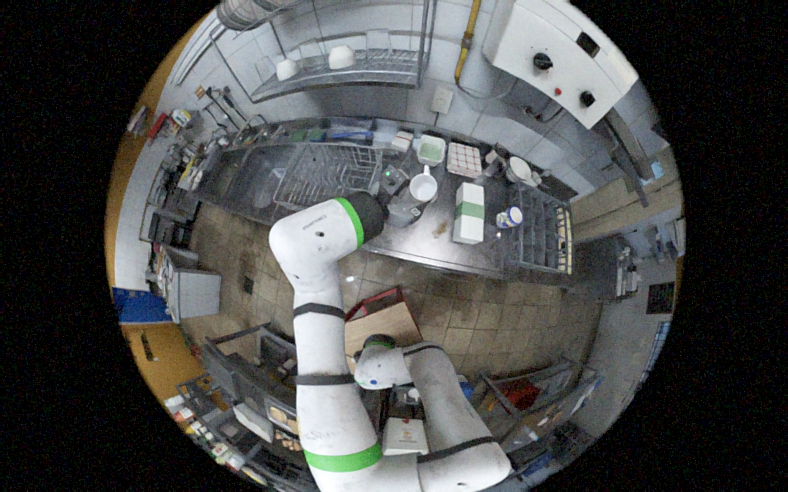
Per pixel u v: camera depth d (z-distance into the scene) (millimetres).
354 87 512
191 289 839
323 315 237
